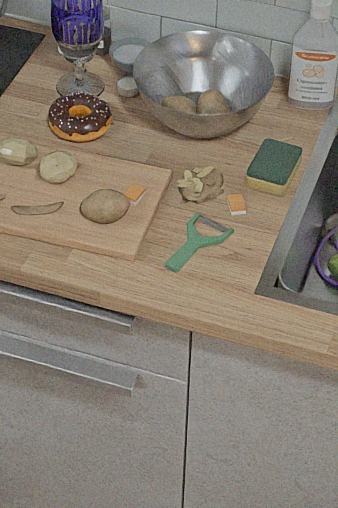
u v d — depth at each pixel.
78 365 1.892
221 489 2.024
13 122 2.016
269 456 1.918
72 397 1.986
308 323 1.711
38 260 1.789
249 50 2.033
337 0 1.983
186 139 1.994
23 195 1.862
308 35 2.048
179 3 2.090
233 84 2.059
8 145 1.880
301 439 1.861
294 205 1.883
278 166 1.901
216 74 2.071
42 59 2.142
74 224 1.819
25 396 2.029
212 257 1.801
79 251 1.804
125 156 1.960
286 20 2.042
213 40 2.055
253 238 1.831
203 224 1.851
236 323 1.709
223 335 1.718
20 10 2.217
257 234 1.838
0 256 1.793
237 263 1.793
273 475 1.949
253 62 2.031
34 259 1.790
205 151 1.973
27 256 1.794
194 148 1.978
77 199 1.858
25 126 2.009
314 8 1.926
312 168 1.946
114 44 2.111
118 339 1.843
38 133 1.997
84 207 1.807
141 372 1.880
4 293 1.804
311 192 1.906
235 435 1.910
